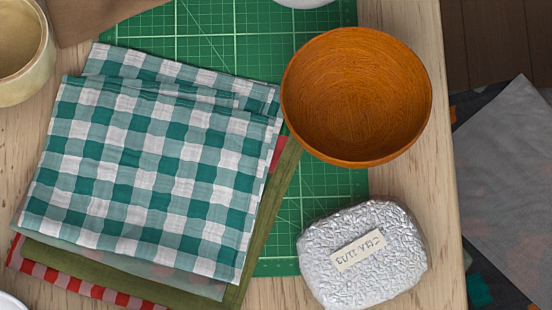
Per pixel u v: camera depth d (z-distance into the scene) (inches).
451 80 74.68
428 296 40.96
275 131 42.71
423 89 41.75
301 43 44.33
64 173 41.87
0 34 44.10
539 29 75.96
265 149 42.32
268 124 42.74
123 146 42.11
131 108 42.71
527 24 76.09
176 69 43.77
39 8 42.40
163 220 41.12
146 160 41.92
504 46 75.53
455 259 41.43
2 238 41.74
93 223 40.96
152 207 41.29
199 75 43.69
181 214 41.20
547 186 53.12
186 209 41.26
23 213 40.75
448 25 76.07
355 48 42.78
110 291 40.65
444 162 42.74
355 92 43.22
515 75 74.79
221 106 42.90
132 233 40.81
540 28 75.98
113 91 43.03
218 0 44.99
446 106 43.55
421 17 44.85
